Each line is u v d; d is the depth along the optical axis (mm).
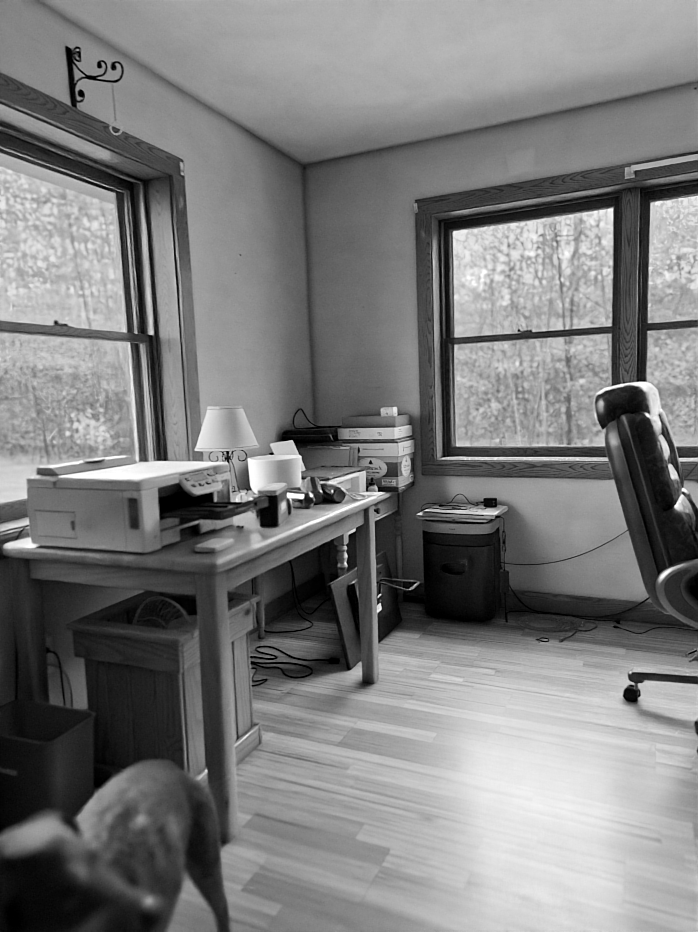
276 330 3445
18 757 1743
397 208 3491
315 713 2424
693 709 2366
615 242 3241
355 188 3573
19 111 2070
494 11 2280
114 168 2579
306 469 3518
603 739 2185
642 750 2115
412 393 3571
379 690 2588
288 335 3557
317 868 1646
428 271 3442
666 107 2950
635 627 3158
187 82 2694
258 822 1828
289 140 3328
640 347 3214
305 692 2595
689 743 2150
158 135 2631
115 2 2155
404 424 3469
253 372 3252
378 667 2674
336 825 1802
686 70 2785
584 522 3283
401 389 3594
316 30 2348
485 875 1604
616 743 2159
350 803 1893
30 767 1732
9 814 1789
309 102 2910
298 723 2356
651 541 2111
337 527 2356
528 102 3006
